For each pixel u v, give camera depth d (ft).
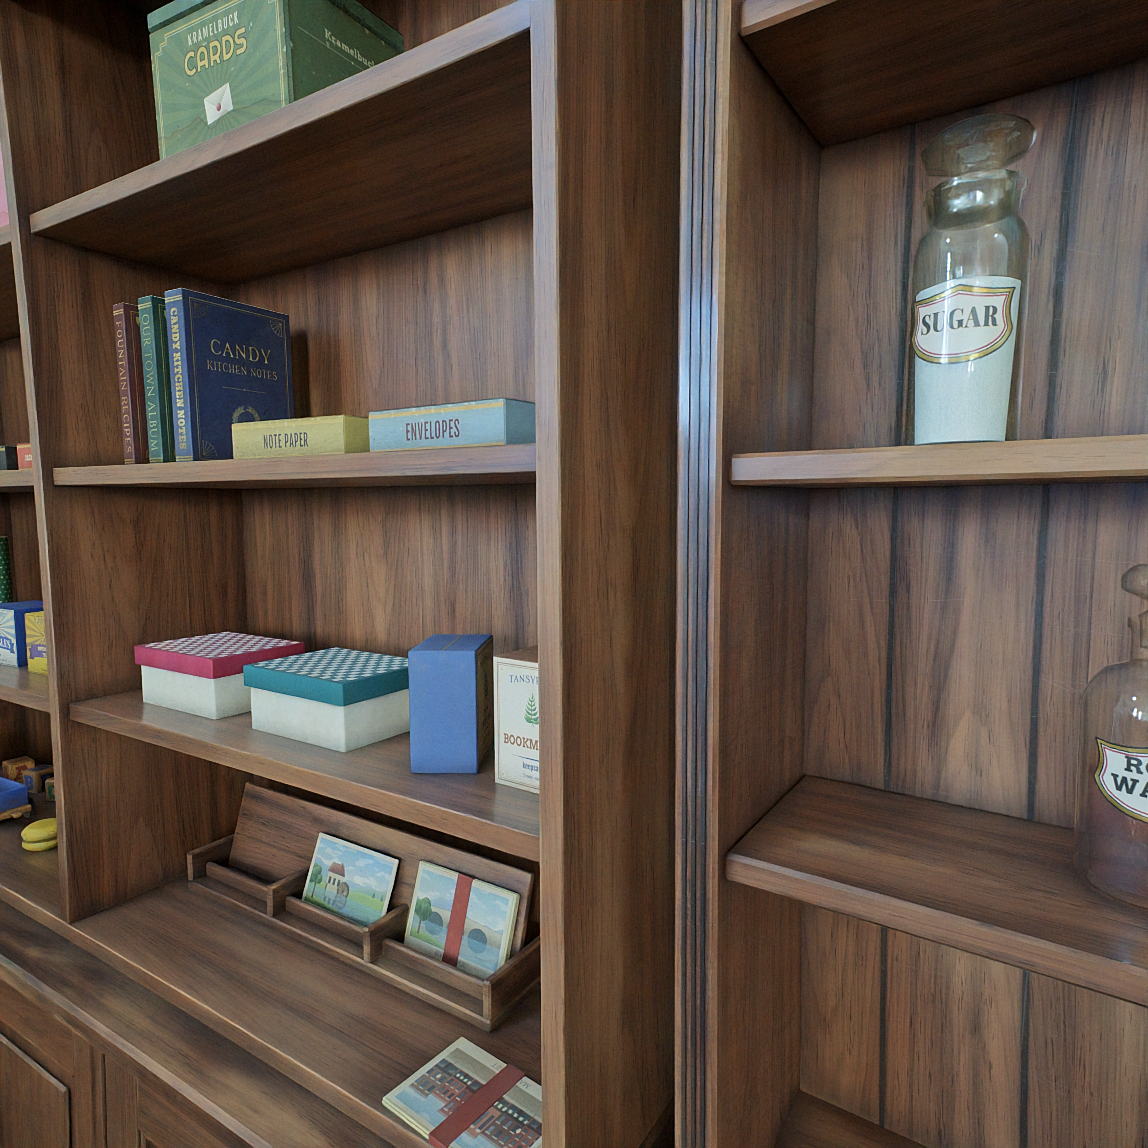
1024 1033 1.949
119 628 3.192
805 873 1.618
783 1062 2.139
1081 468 1.289
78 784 3.099
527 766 2.063
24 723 5.068
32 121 2.884
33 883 3.445
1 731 4.968
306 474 2.154
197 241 2.933
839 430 2.071
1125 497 1.746
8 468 3.635
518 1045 2.378
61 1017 2.746
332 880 3.047
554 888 1.730
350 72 2.449
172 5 2.484
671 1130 2.230
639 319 1.886
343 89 1.943
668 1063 2.226
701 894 1.697
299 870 3.221
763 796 1.919
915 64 1.663
